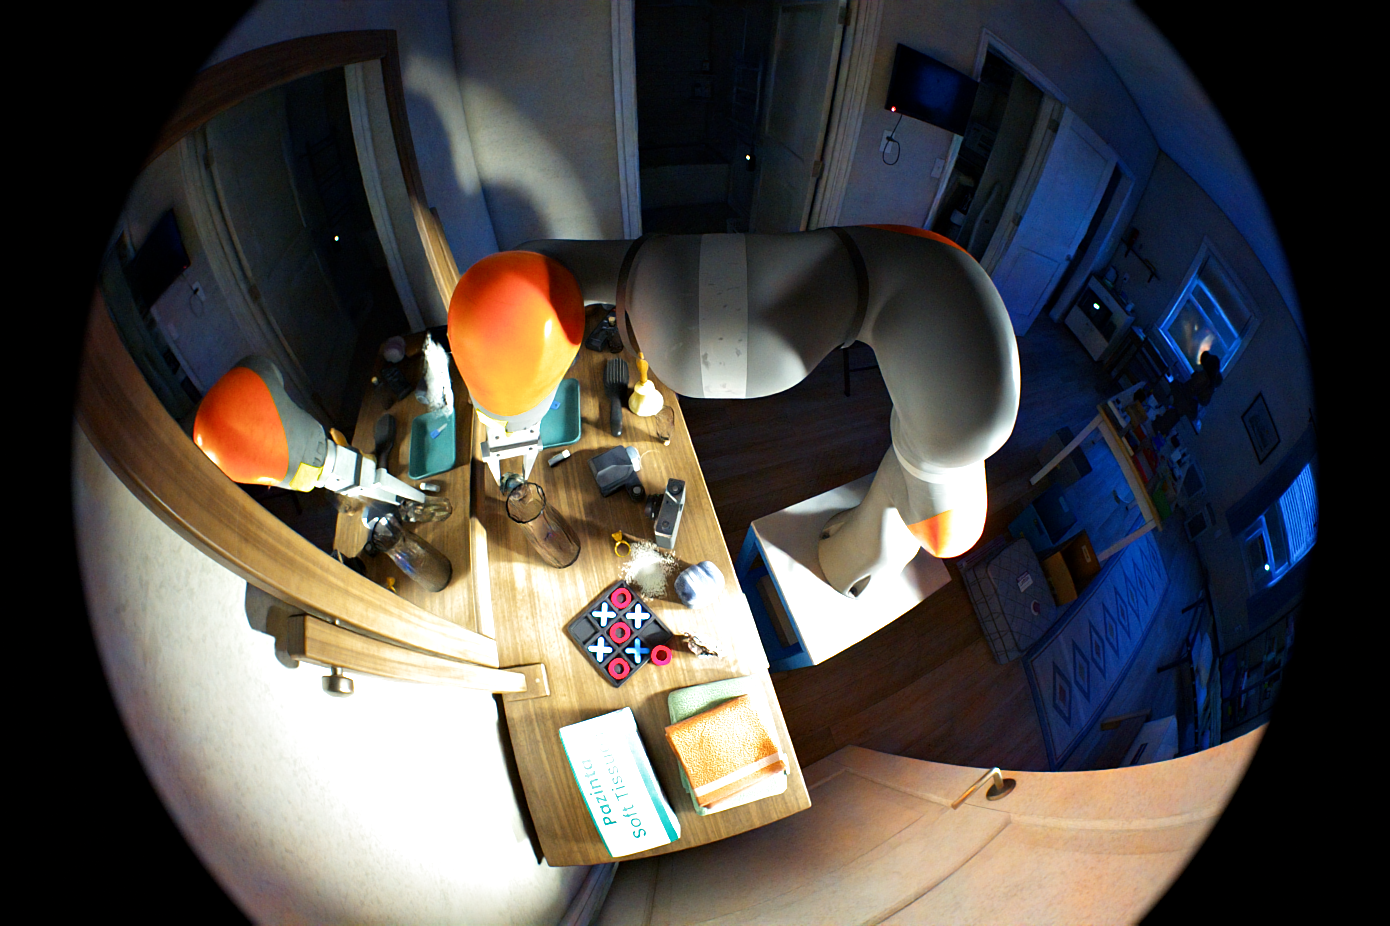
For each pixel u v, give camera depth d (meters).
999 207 2.098
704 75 2.615
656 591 0.691
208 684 0.073
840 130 1.229
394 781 0.242
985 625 1.377
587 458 0.830
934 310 0.240
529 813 0.490
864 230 0.276
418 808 0.252
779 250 0.254
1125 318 2.032
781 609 1.262
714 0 1.937
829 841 0.569
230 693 0.093
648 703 0.588
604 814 0.429
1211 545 1.246
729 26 1.987
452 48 0.575
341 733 0.204
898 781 0.698
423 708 0.363
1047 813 0.245
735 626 0.662
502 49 0.664
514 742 0.530
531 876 0.370
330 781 0.156
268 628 0.165
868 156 1.330
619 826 0.420
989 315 0.220
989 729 1.166
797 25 1.087
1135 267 1.838
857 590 0.869
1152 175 1.022
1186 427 1.444
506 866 0.332
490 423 0.383
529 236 1.308
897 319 0.267
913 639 1.422
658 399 0.898
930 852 0.355
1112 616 1.343
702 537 0.748
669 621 0.664
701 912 0.426
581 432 0.864
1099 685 1.142
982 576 1.400
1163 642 1.142
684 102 2.936
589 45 0.757
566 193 1.214
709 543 0.742
